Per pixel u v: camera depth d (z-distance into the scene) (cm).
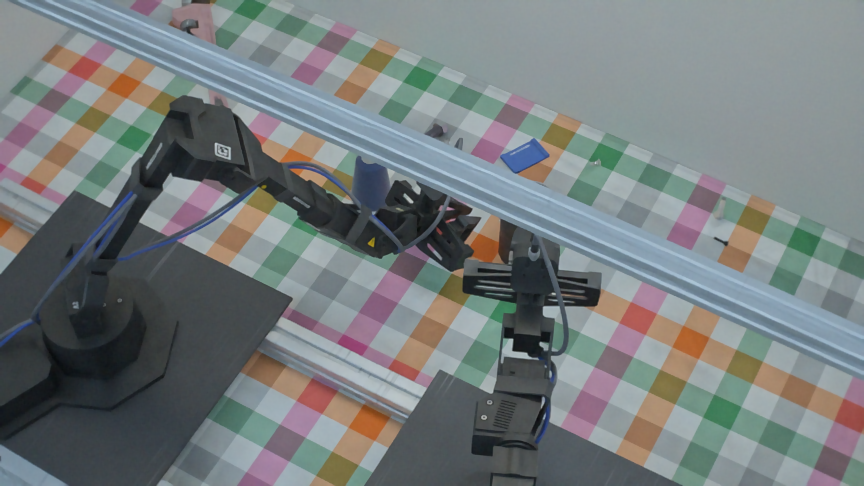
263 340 179.0
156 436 168.6
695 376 179.8
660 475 166.1
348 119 78.4
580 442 168.7
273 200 196.5
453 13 201.9
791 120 182.4
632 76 192.3
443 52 210.1
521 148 202.1
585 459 167.3
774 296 70.9
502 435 133.2
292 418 175.6
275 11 219.3
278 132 204.1
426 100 208.1
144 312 178.4
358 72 211.4
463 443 168.5
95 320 165.0
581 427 175.2
